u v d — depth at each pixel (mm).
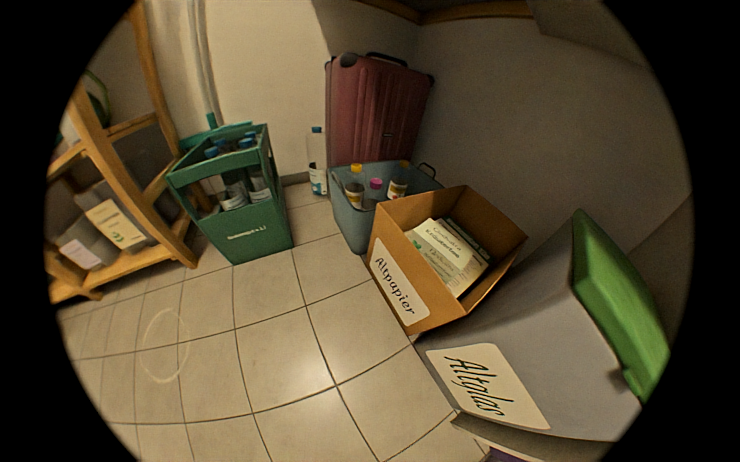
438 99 513
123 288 203
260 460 100
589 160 175
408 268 258
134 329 157
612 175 131
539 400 68
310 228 543
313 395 226
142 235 221
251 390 202
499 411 112
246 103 391
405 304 301
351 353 300
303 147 629
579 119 162
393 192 559
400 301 318
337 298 388
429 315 235
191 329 242
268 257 439
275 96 428
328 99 440
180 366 172
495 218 365
